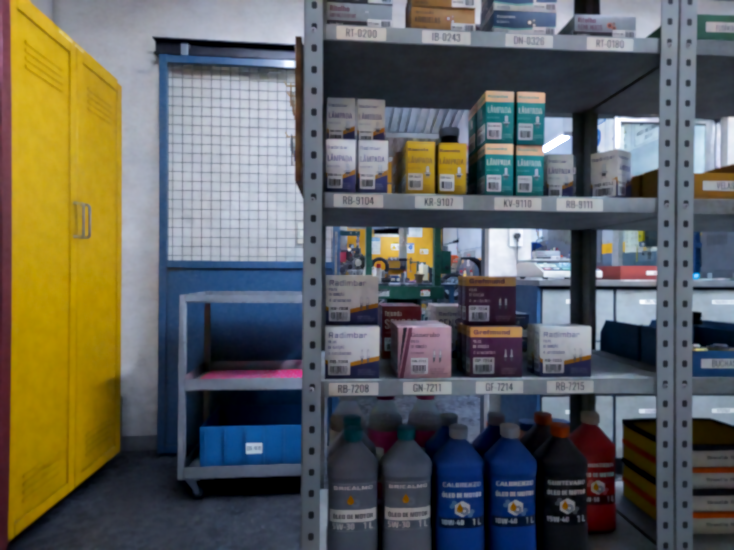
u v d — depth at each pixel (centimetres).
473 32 83.9
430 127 1272.5
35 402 168.9
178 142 251.9
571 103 111.3
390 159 1413.4
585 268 116.9
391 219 97.6
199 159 252.8
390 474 84.9
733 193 88.4
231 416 229.5
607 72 94.4
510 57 87.9
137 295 250.4
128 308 250.1
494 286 88.6
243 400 247.9
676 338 86.9
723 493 95.0
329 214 90.1
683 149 86.8
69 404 189.1
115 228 227.6
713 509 95.8
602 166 90.7
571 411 118.3
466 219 96.8
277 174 249.1
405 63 90.5
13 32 156.3
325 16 113.1
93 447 209.2
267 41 255.5
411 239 1428.3
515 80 98.2
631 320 221.7
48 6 243.2
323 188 113.2
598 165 91.4
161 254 243.2
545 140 734.4
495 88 102.4
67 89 187.6
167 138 244.4
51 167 177.1
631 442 108.2
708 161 281.9
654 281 220.7
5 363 149.9
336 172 83.0
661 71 86.4
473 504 86.0
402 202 83.0
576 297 118.4
